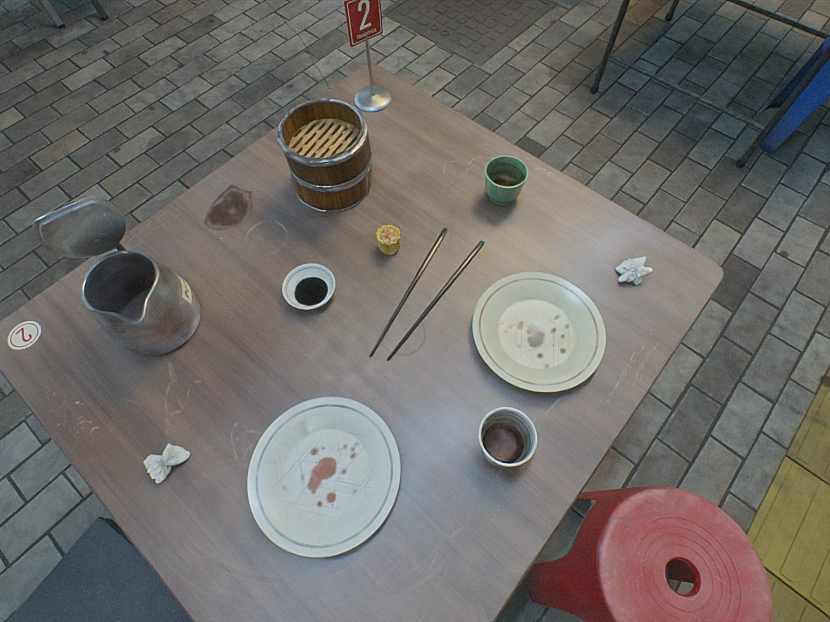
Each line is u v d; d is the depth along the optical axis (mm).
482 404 630
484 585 534
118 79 2079
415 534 558
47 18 2288
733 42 2174
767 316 1525
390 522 564
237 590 533
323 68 2106
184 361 661
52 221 543
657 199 1751
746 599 781
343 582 536
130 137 1915
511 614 1152
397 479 568
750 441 1341
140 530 562
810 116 1948
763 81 2049
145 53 2163
